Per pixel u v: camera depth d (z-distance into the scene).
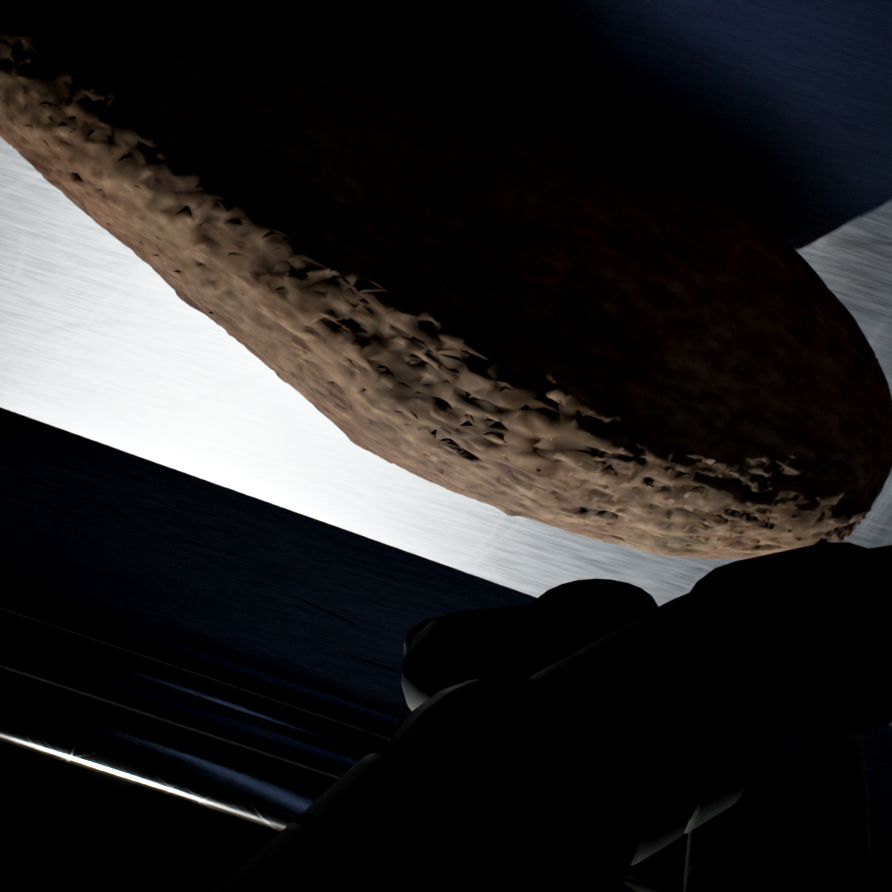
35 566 0.592
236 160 0.366
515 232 0.368
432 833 0.174
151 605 0.598
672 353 0.374
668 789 0.185
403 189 0.367
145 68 0.365
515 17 0.408
